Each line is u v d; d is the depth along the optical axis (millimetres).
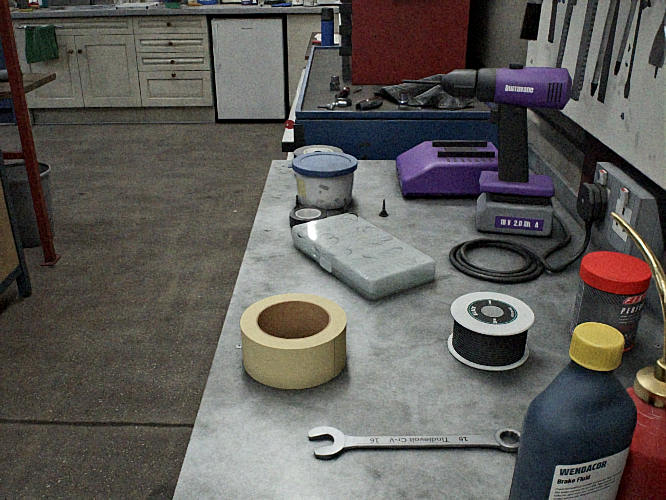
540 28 1180
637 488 490
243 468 565
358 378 684
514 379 680
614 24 858
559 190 1149
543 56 1165
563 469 433
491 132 1455
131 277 2825
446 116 1441
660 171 739
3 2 2466
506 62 1559
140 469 1778
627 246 803
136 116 5299
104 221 3404
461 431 607
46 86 5135
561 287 863
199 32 4946
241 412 634
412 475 556
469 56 2055
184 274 2850
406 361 711
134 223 3377
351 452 583
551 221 996
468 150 1197
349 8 1698
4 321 2488
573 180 1117
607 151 973
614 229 841
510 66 940
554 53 1105
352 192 1198
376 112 1440
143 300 2640
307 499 532
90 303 2618
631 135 813
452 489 541
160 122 5317
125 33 4953
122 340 2371
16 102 2636
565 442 424
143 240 3181
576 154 1117
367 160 1376
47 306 2595
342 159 1144
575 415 422
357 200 1161
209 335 2402
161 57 5031
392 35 1707
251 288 864
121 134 4998
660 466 475
